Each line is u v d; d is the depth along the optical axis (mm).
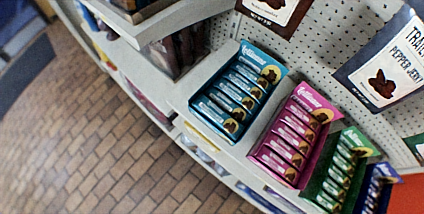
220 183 859
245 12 240
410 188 257
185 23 281
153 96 525
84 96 1000
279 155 325
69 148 819
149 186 808
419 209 178
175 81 542
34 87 968
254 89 383
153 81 551
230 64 419
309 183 311
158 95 529
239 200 821
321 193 281
